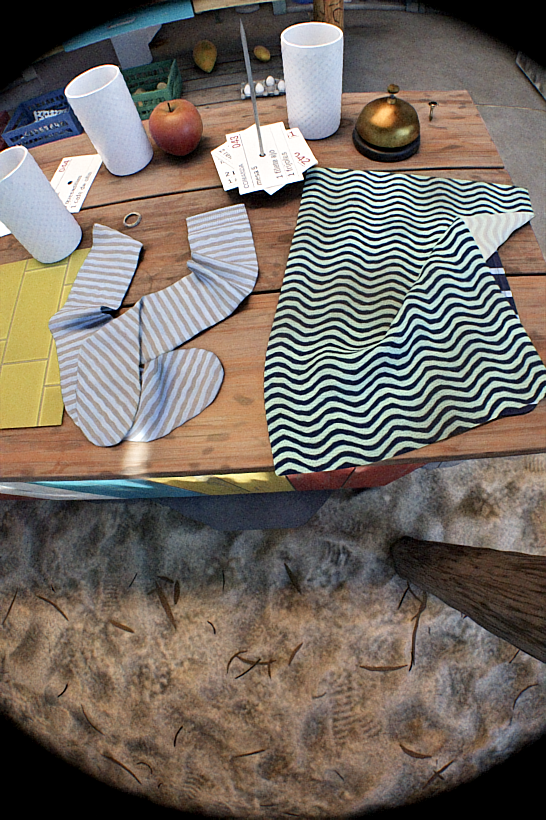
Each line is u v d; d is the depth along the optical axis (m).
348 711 1.049
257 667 1.115
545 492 1.194
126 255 0.414
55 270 0.425
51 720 1.089
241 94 1.595
